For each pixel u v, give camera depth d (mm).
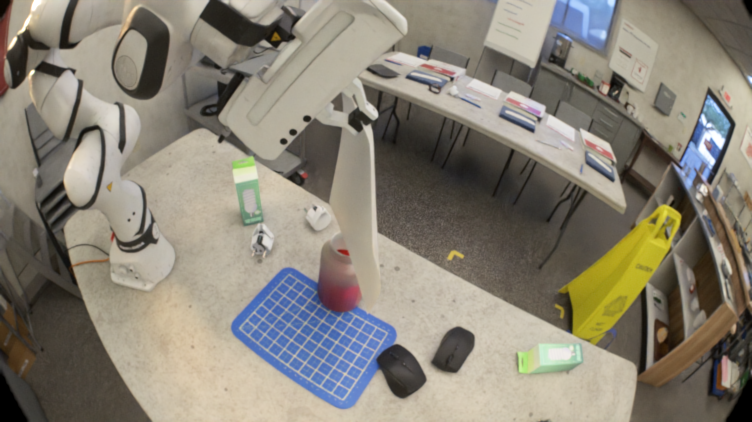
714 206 1067
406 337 593
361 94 273
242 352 500
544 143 1416
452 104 1533
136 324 457
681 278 1119
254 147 296
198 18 177
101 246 561
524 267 1742
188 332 495
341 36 227
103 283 489
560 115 2080
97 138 326
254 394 440
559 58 2715
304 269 682
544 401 475
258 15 190
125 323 445
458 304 670
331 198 546
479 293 700
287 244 726
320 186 2014
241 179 655
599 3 2193
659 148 2363
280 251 707
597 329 1199
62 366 555
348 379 502
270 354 510
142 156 1567
